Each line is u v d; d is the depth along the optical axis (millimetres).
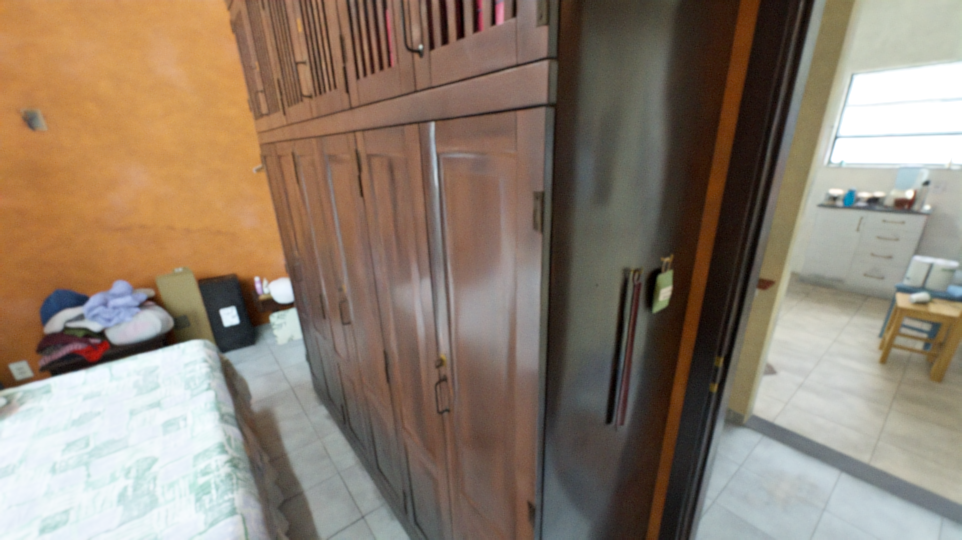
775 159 820
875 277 3670
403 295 1049
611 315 768
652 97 661
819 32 1556
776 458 1946
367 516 1727
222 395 1501
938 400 2309
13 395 1527
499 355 753
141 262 2887
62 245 2606
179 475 1118
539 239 588
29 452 1231
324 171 1316
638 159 684
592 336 743
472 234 725
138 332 2593
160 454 1201
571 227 615
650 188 735
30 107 2367
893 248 3556
